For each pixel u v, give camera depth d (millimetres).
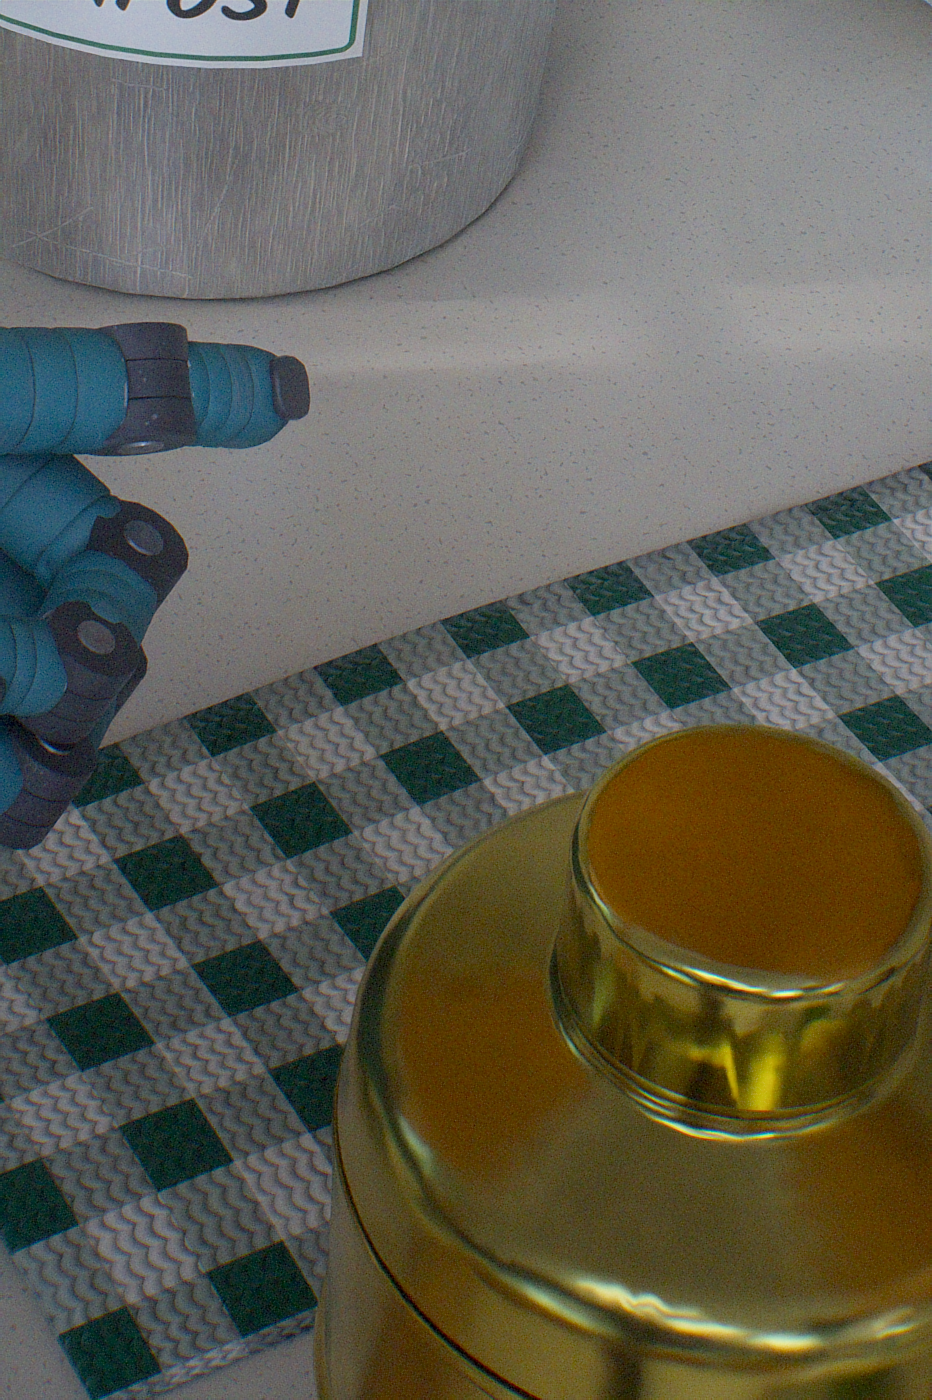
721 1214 507
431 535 887
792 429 926
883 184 1003
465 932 541
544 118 1013
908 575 884
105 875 795
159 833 805
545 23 965
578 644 858
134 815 809
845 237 985
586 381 933
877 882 513
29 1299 721
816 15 1060
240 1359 714
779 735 533
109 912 788
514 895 546
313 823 811
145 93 903
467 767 827
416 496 896
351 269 948
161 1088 755
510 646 856
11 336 600
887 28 1057
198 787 816
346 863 804
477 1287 509
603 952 509
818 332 954
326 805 815
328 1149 748
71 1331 713
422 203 949
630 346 944
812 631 867
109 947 781
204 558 875
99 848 801
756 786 525
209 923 788
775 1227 506
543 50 976
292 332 938
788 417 929
